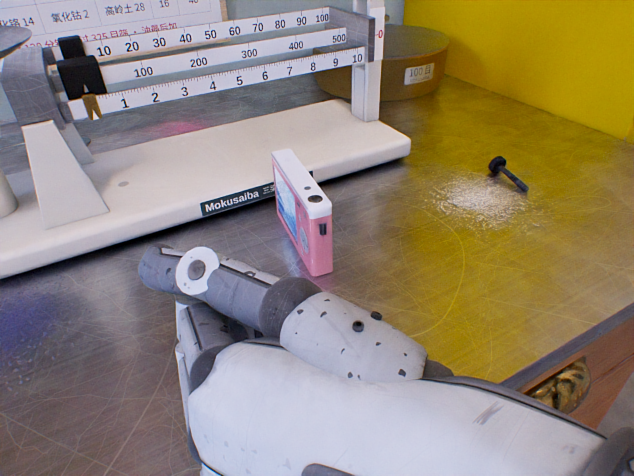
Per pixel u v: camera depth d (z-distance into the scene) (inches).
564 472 2.74
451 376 3.57
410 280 12.80
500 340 10.93
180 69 15.18
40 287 13.09
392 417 3.19
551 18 22.04
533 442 2.90
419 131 21.11
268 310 4.29
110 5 22.82
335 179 17.67
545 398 14.59
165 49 25.20
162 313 12.08
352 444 3.20
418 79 23.94
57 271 13.66
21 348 11.23
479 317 11.57
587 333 11.21
